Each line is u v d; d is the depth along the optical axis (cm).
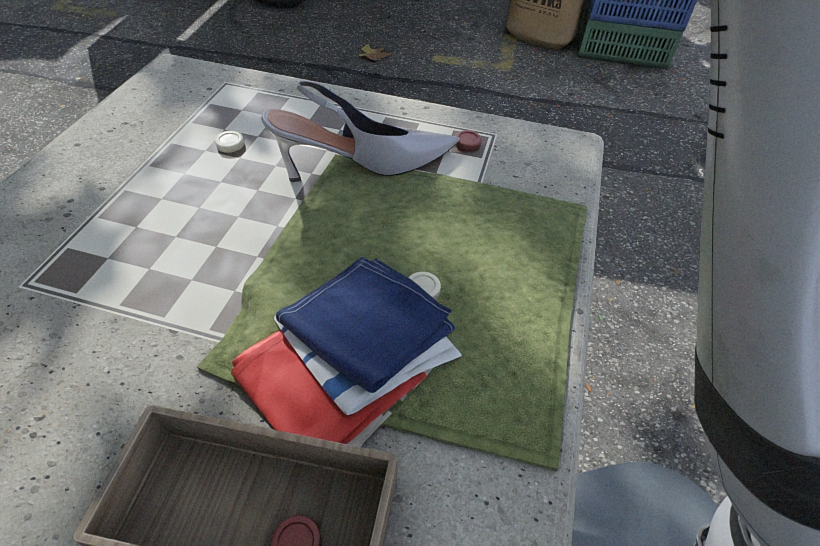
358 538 39.0
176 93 77.6
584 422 125.5
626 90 224.3
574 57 241.5
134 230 59.2
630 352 138.7
